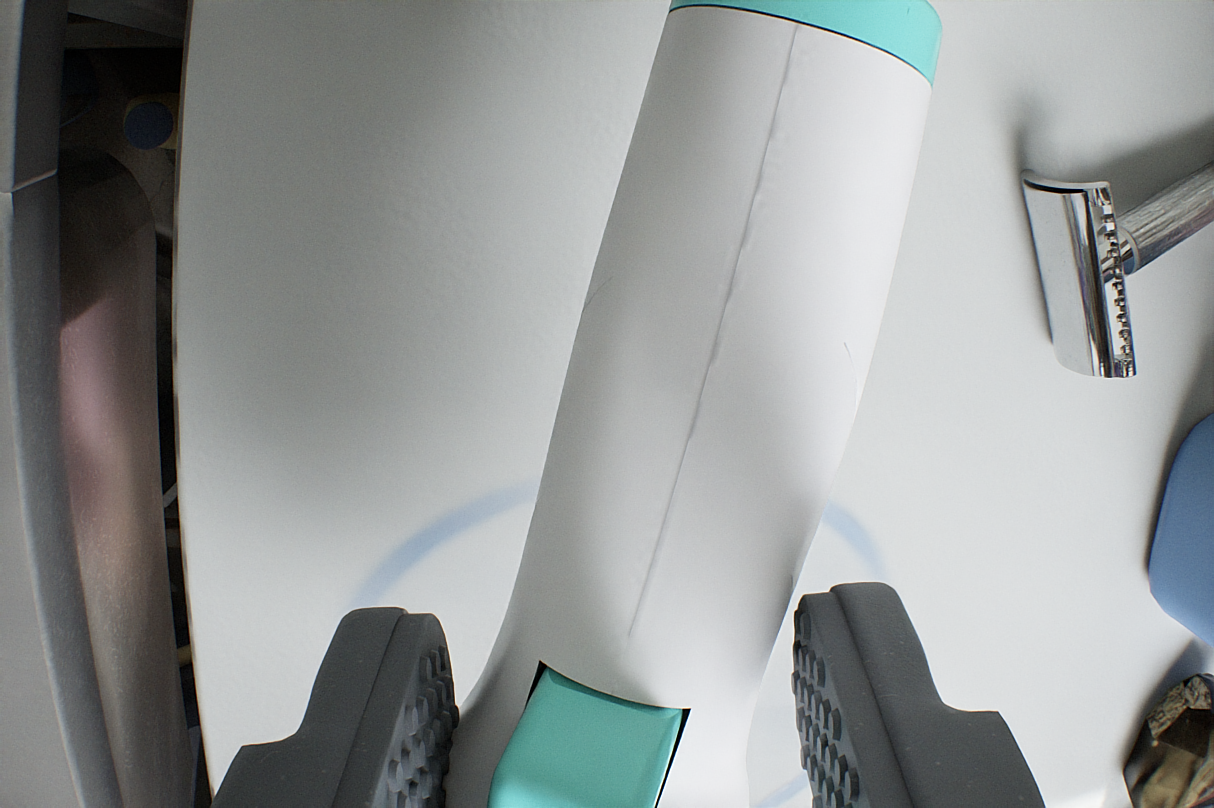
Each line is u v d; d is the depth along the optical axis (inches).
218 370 6.35
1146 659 10.15
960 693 9.26
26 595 6.28
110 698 11.41
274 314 6.35
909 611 8.66
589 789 3.23
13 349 5.82
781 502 3.68
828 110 3.23
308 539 6.89
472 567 7.31
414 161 6.30
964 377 8.02
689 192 3.43
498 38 6.19
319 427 6.67
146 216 16.37
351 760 3.11
